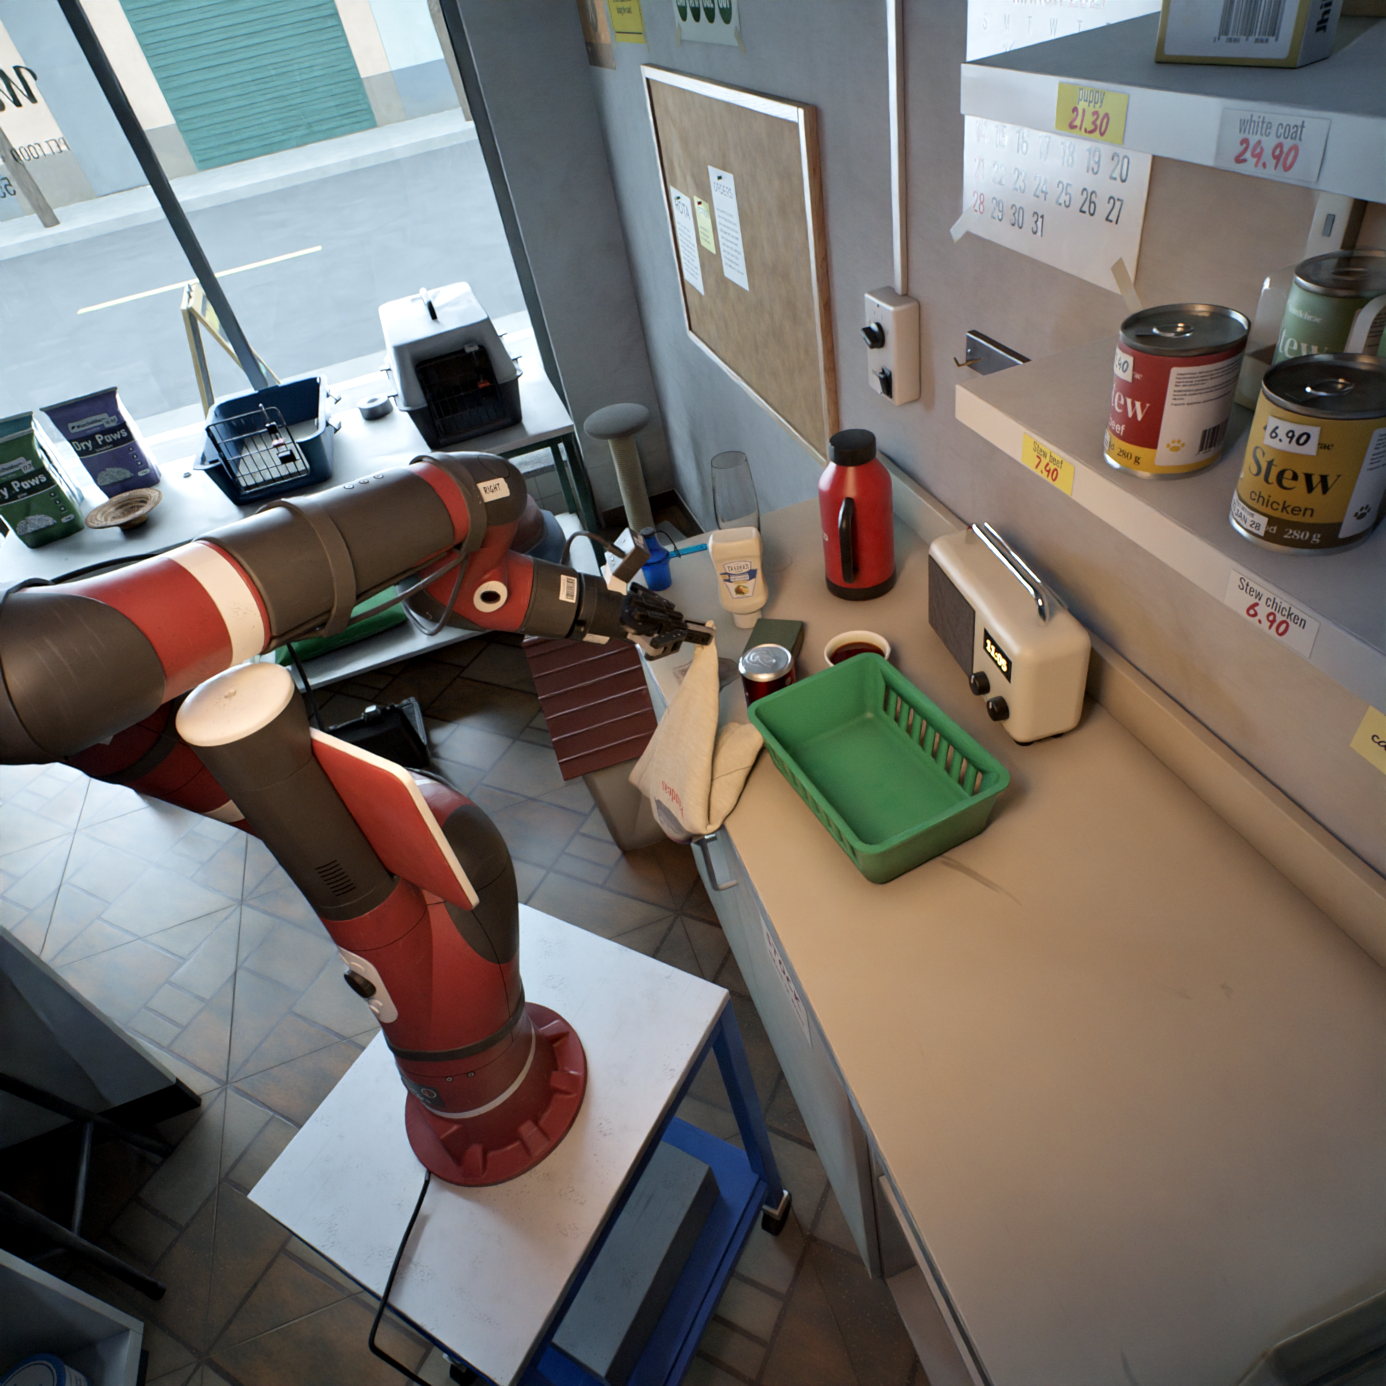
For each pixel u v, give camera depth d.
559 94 2.554
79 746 0.565
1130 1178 0.711
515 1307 0.873
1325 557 0.517
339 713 2.824
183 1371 1.535
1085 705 1.091
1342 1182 0.685
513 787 2.449
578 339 2.967
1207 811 0.950
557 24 2.459
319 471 2.403
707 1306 1.300
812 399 1.702
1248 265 0.726
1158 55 0.510
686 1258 1.326
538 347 3.011
